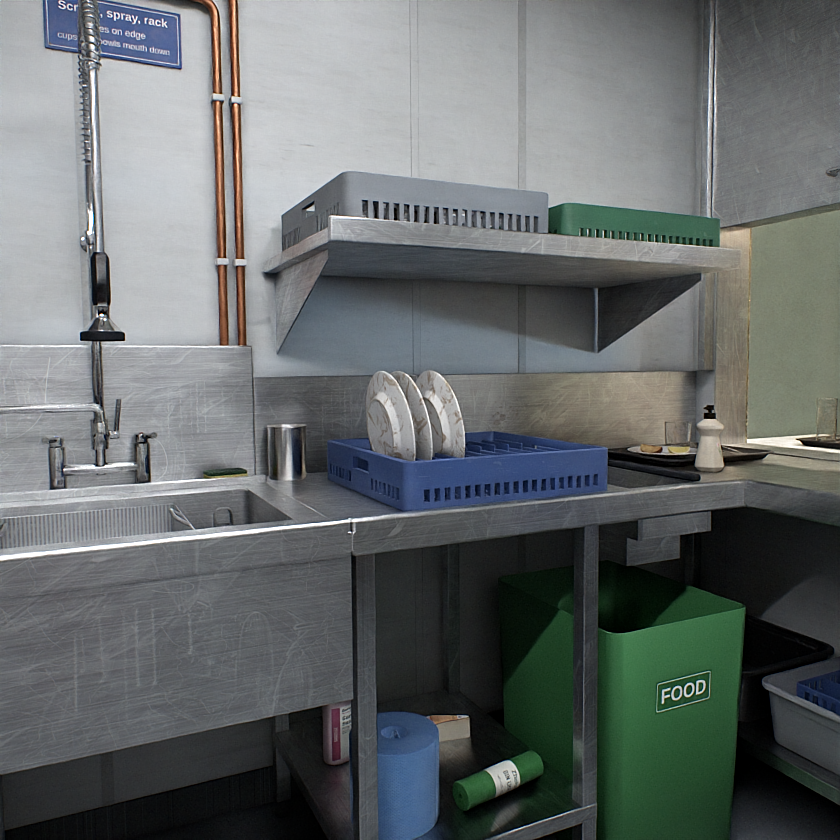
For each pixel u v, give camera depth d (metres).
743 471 1.954
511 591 1.972
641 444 2.252
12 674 1.071
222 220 1.852
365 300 2.063
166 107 1.810
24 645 1.075
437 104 2.123
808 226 2.822
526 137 2.258
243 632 1.214
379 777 1.477
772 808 1.977
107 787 1.842
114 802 1.853
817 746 1.747
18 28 1.666
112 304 1.784
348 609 1.292
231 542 1.193
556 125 2.302
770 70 2.248
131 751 1.864
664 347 2.546
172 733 1.174
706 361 2.505
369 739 1.365
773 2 2.230
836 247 2.898
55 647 1.093
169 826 1.911
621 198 2.428
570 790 1.659
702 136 2.470
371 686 1.360
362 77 2.021
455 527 1.370
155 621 1.153
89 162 1.661
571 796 1.635
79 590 1.102
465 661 2.274
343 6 1.987
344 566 1.284
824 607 2.182
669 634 1.674
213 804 1.958
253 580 1.216
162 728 1.167
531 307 2.302
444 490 1.469
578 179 2.350
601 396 2.408
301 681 1.262
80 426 1.746
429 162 2.123
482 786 1.592
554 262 1.782
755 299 2.722
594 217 1.748
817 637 2.207
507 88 2.219
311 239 1.556
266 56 1.907
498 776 1.623
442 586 2.223
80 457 1.749
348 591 1.290
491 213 1.726
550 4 2.267
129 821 1.868
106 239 1.770
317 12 1.957
